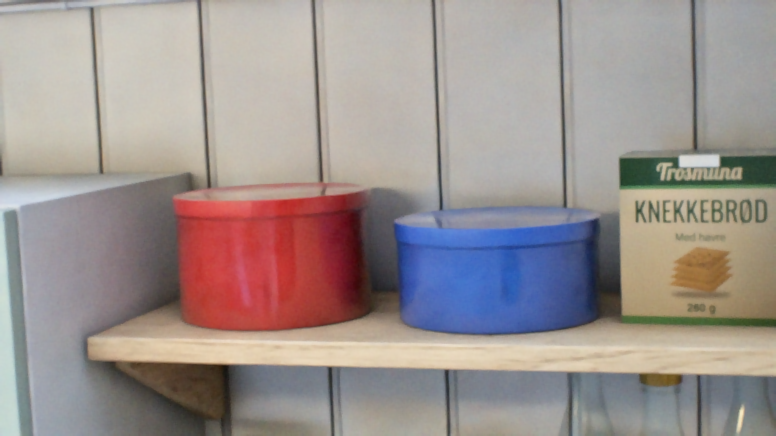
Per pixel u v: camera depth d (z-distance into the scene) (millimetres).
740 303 1006
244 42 1261
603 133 1177
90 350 1071
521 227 1005
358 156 1243
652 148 1167
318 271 1073
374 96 1232
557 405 1216
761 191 992
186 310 1110
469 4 1198
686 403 1183
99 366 1103
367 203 1123
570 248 1023
